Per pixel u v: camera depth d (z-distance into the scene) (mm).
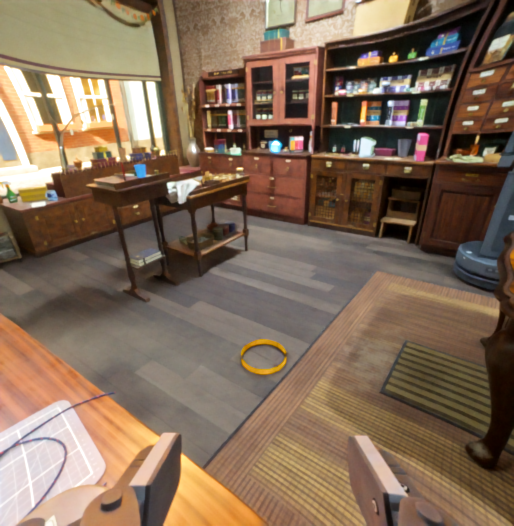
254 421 1512
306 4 3333
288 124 3686
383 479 102
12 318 2344
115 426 508
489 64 2608
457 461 1333
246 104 3889
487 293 2446
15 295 2641
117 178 2242
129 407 1608
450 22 2828
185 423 1518
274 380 1741
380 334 2050
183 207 2603
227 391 1683
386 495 97
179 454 133
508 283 1146
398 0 2793
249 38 3829
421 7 2905
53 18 3466
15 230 3346
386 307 2316
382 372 1761
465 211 2799
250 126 4004
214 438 1444
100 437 491
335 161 3425
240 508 400
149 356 1940
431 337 2006
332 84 3481
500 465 1341
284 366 1832
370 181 3550
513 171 2200
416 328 2091
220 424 1508
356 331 2084
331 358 1871
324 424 1485
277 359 1883
